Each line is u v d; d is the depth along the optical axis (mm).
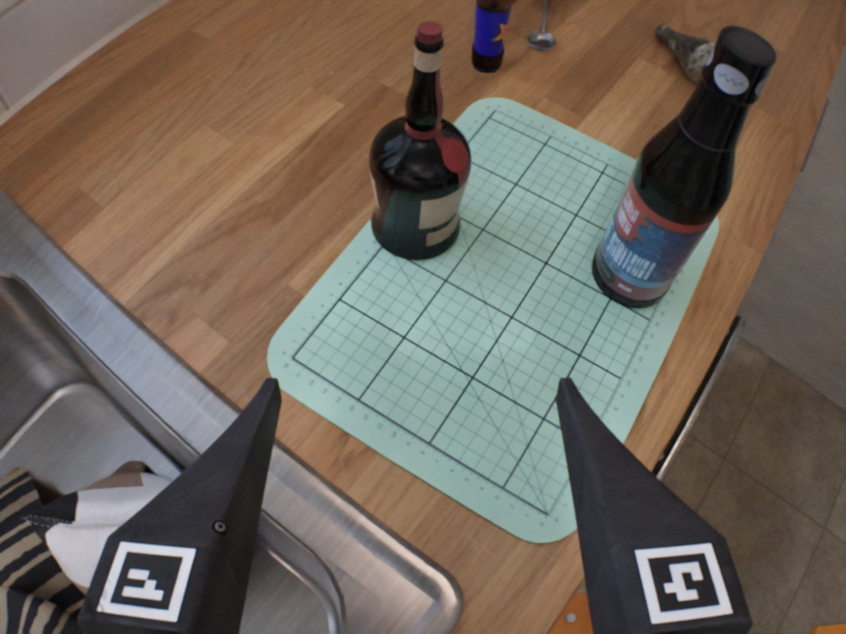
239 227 447
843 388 1313
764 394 1375
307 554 353
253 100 510
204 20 566
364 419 379
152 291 421
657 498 140
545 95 521
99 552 384
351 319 411
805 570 1174
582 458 158
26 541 432
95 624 113
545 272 432
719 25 592
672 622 112
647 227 350
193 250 437
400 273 428
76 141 488
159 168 473
